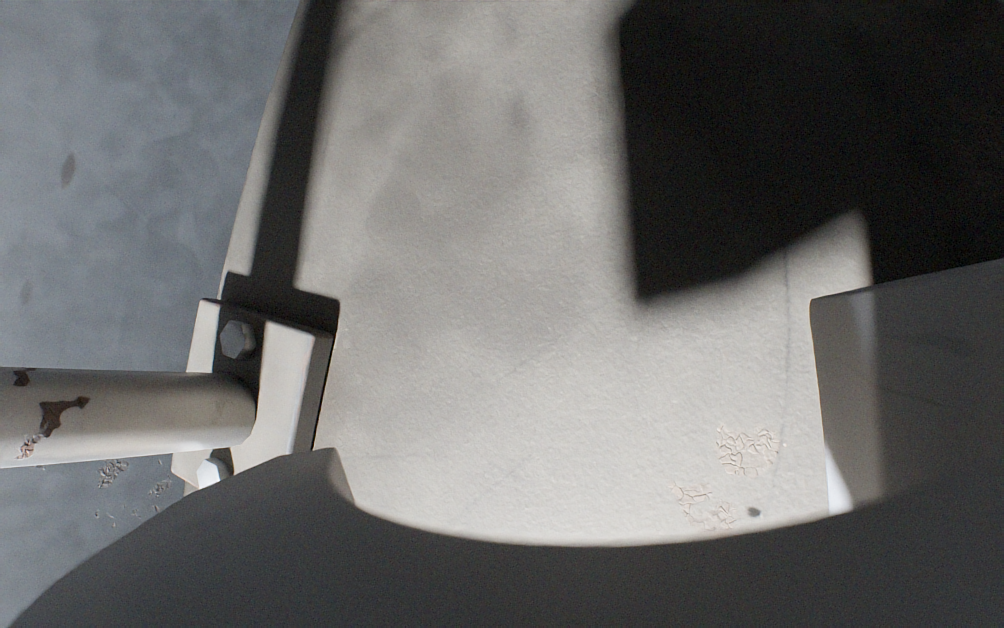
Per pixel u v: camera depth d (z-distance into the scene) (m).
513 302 0.172
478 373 0.175
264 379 0.193
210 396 0.177
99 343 0.263
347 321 0.195
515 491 0.167
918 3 0.132
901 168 0.133
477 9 0.187
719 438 0.147
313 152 0.209
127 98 0.248
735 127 0.151
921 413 0.063
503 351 0.172
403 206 0.190
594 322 0.163
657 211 0.158
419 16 0.196
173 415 0.162
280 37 0.321
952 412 0.059
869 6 0.138
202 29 0.274
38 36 0.201
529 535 0.164
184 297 0.306
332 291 0.199
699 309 0.152
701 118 0.155
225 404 0.181
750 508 0.142
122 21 0.234
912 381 0.064
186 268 0.303
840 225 0.139
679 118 0.157
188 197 0.294
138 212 0.269
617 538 0.155
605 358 0.160
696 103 0.156
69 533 0.260
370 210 0.196
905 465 0.068
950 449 0.060
